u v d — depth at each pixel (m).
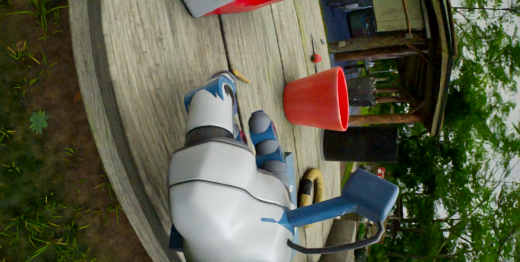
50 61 0.477
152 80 0.143
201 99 0.113
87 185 0.600
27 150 0.421
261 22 0.282
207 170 0.080
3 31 0.322
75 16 0.374
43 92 0.467
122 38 0.119
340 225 0.674
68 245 0.478
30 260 0.368
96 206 0.620
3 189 0.341
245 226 0.081
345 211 0.091
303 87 0.307
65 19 0.499
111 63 0.114
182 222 0.074
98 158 0.646
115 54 0.116
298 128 0.390
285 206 0.102
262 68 0.281
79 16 0.383
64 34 0.506
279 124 0.321
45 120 0.476
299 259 0.406
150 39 0.139
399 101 5.862
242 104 0.241
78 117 0.582
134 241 0.735
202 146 0.089
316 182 0.463
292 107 0.320
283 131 0.333
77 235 0.535
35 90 0.442
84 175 0.594
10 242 0.306
